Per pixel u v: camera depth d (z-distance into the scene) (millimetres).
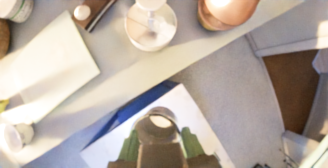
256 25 377
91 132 1202
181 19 349
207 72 1299
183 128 191
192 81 1287
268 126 1435
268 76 1388
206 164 107
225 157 551
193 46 357
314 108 1491
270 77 1396
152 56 346
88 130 1198
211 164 107
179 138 206
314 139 1308
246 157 1423
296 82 1464
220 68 1312
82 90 329
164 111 240
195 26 354
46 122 319
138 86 346
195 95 1298
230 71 1327
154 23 291
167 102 506
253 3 198
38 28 299
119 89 341
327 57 1569
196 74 1287
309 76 1502
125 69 340
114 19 329
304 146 1098
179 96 509
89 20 283
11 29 281
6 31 247
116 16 329
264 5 378
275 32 959
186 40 354
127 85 343
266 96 1402
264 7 378
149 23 284
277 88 1419
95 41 326
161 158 88
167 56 350
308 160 188
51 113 320
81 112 332
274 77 1404
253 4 201
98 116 338
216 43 364
